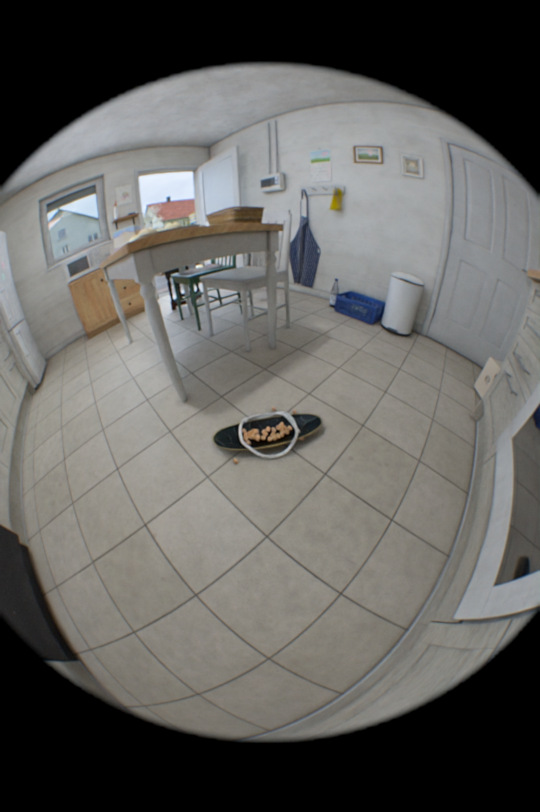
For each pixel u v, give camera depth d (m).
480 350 1.140
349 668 0.200
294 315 1.722
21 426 0.815
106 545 0.488
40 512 0.495
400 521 0.548
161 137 0.744
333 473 0.711
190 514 0.614
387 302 1.430
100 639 0.190
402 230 1.098
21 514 0.431
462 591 0.189
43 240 0.887
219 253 0.721
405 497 0.607
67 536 0.465
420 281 1.141
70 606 0.243
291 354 1.265
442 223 0.799
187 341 1.461
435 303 1.278
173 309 2.052
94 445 0.804
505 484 0.267
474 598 0.121
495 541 0.188
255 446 0.778
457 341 1.292
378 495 0.630
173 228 0.552
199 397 1.019
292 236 1.858
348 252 1.588
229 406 0.968
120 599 0.352
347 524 0.572
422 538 0.485
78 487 0.636
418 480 0.645
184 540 0.547
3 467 0.421
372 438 0.806
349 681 0.153
